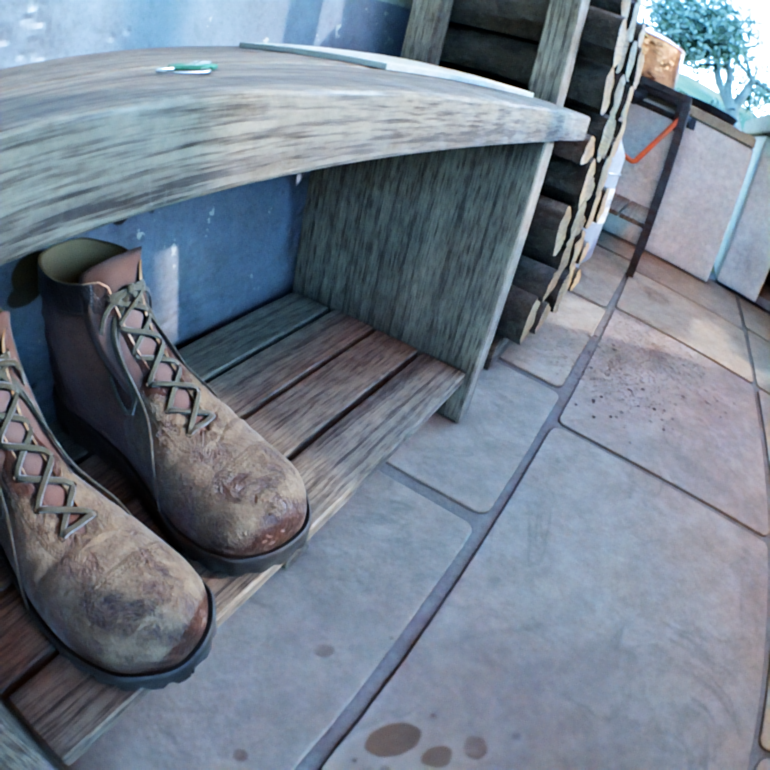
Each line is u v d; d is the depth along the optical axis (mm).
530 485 723
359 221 731
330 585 547
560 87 614
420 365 738
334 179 720
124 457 470
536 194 612
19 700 292
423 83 319
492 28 679
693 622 571
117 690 328
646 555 653
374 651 495
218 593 418
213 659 453
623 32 596
